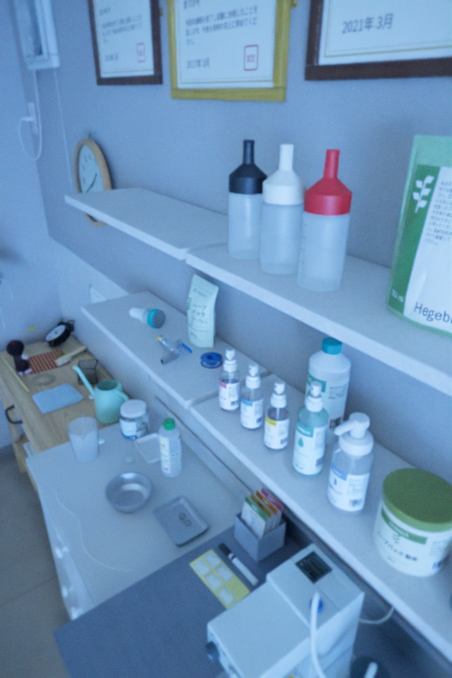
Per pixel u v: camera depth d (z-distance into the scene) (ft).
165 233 2.978
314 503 2.372
